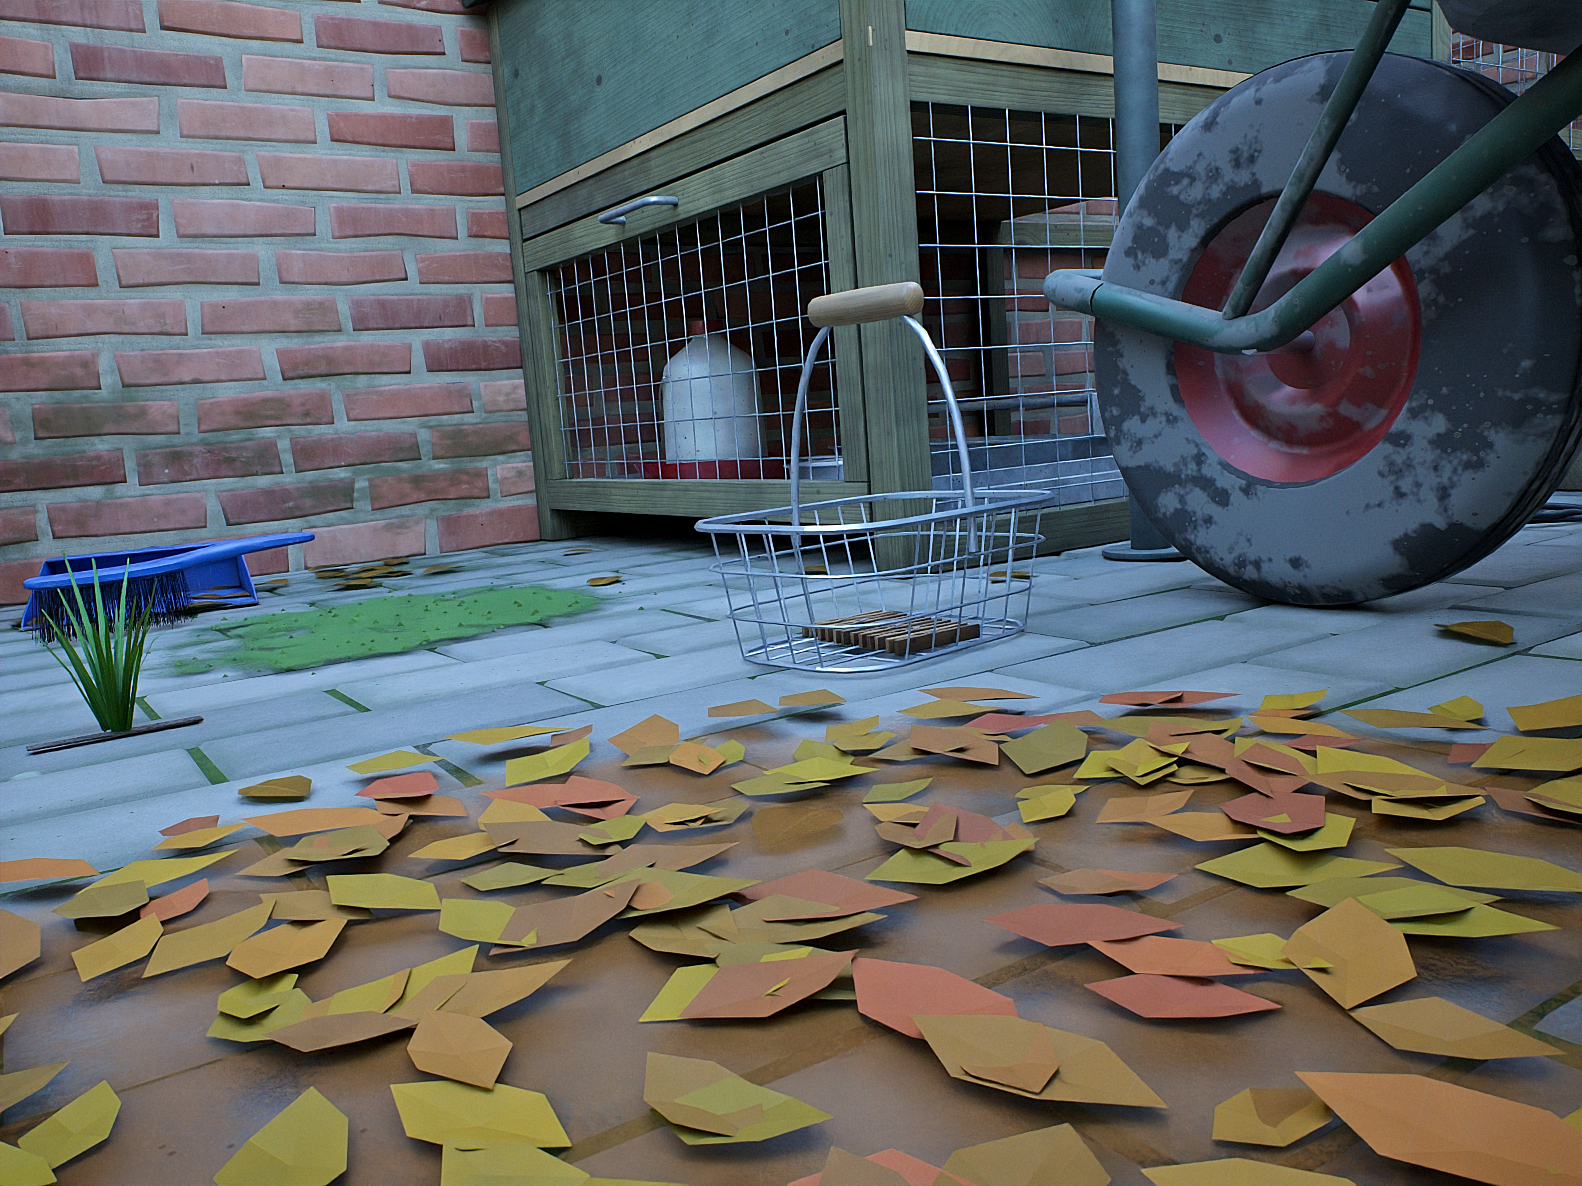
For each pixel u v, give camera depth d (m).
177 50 1.689
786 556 1.549
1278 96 0.879
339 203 1.816
